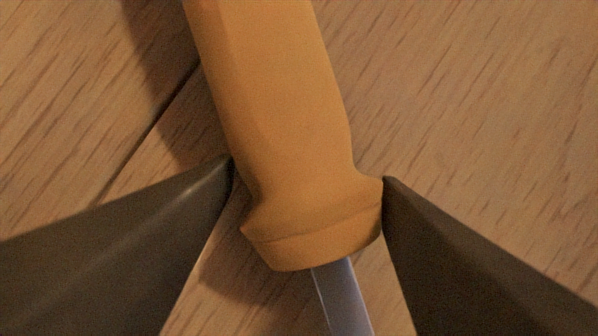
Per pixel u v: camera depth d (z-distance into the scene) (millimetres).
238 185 122
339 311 100
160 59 125
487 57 126
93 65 124
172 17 126
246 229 95
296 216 87
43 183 121
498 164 124
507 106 125
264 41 90
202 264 121
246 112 91
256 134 91
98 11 125
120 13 125
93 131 123
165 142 123
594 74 126
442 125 125
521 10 128
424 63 126
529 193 123
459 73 126
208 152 123
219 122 124
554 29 127
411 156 124
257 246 97
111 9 126
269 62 90
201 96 124
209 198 85
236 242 121
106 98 123
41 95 123
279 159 91
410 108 125
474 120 125
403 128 124
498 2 128
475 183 123
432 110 125
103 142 122
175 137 123
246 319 120
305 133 90
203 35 94
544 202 123
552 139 125
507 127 125
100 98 123
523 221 123
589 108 126
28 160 122
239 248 121
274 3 90
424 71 126
